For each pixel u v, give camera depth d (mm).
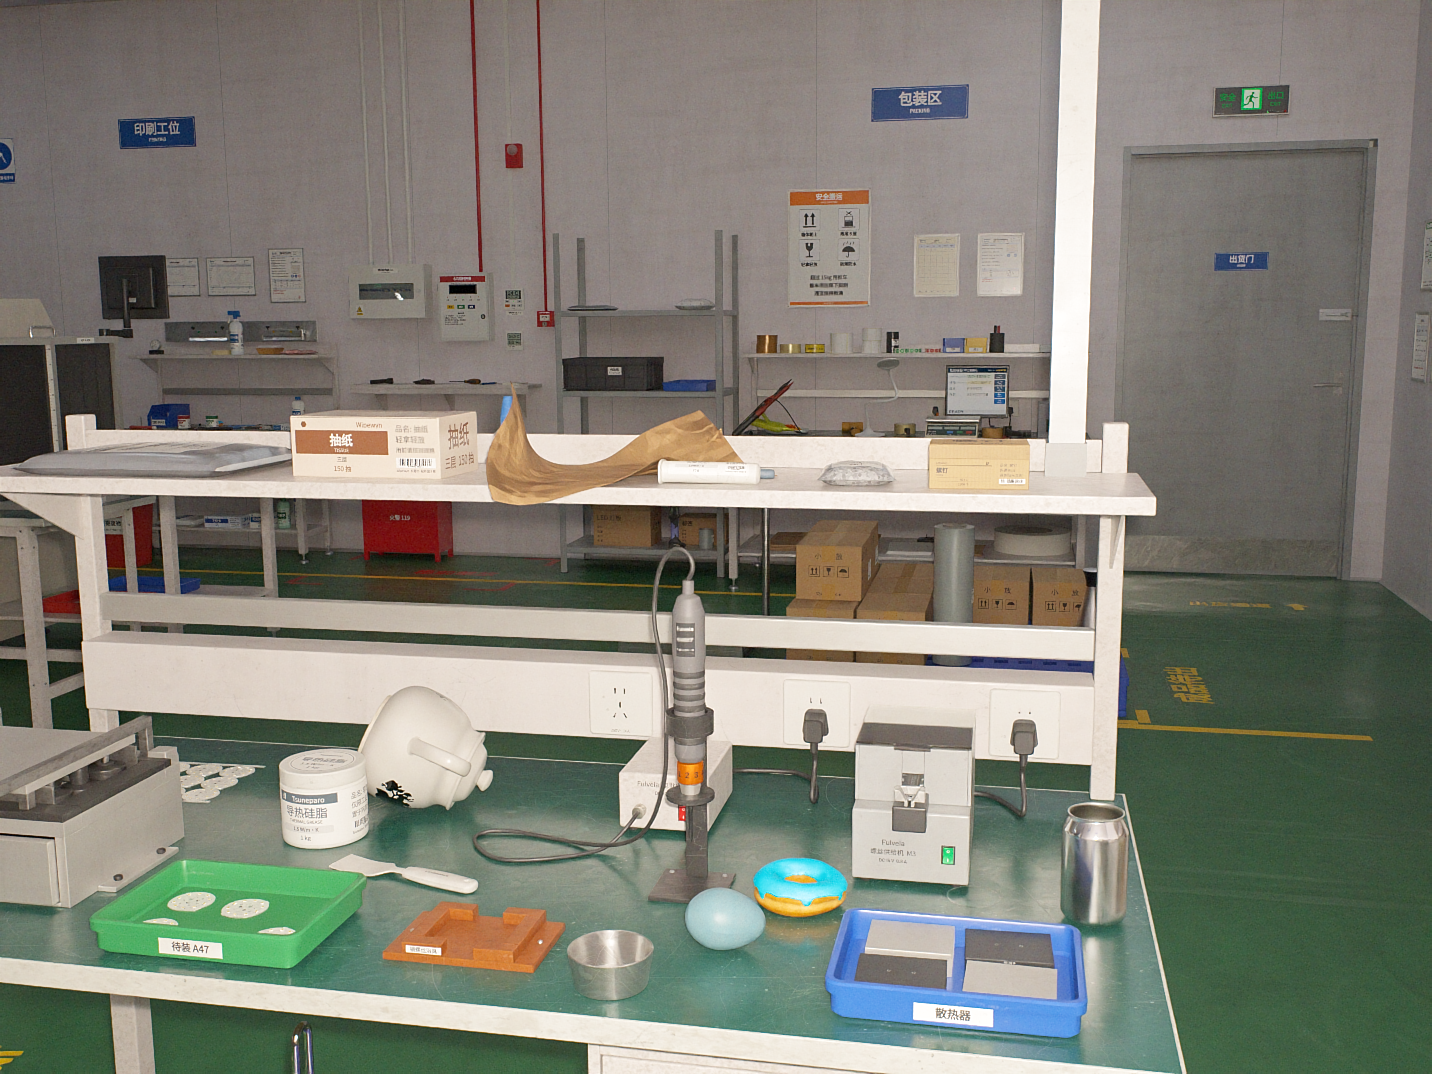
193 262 8313
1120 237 7216
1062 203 1645
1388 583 7071
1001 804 1785
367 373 8199
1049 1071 1169
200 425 8303
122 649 2009
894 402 7589
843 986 1230
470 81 7801
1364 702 4979
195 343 8399
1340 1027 2718
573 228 7809
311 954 1378
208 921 1434
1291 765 4293
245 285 8266
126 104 8252
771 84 7464
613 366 7437
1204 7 6969
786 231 7568
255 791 1857
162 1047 2678
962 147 7312
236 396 8397
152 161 8274
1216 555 7414
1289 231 7096
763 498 1583
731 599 6881
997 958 1289
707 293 7709
